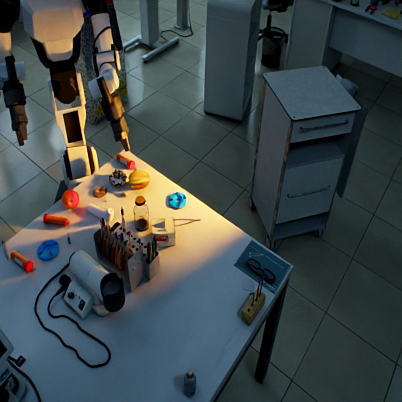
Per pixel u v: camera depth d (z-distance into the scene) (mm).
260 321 1448
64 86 1997
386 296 2479
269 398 2042
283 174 2284
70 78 2021
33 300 1442
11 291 1462
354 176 3215
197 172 3153
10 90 1637
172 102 3786
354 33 3692
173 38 4540
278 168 2344
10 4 1688
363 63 4512
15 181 2991
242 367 2143
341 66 4434
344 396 2063
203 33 4804
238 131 3534
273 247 2657
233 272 1568
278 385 2088
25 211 2798
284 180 2321
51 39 1797
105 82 1624
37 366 1286
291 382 2103
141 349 1343
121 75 3582
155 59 4323
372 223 2883
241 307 1467
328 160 2342
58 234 1649
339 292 2483
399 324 2354
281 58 4481
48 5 1718
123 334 1375
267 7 4231
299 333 2289
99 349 1335
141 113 3644
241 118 3626
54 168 3105
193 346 1360
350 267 2614
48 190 2945
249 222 2833
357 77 4289
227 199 2973
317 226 2674
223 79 3407
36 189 2946
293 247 2703
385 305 2436
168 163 3207
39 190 2941
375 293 2490
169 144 3367
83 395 1235
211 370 1308
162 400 1238
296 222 2688
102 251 1507
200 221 1734
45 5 1714
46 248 1592
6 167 3088
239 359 1401
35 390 1229
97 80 1609
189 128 3528
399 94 4104
